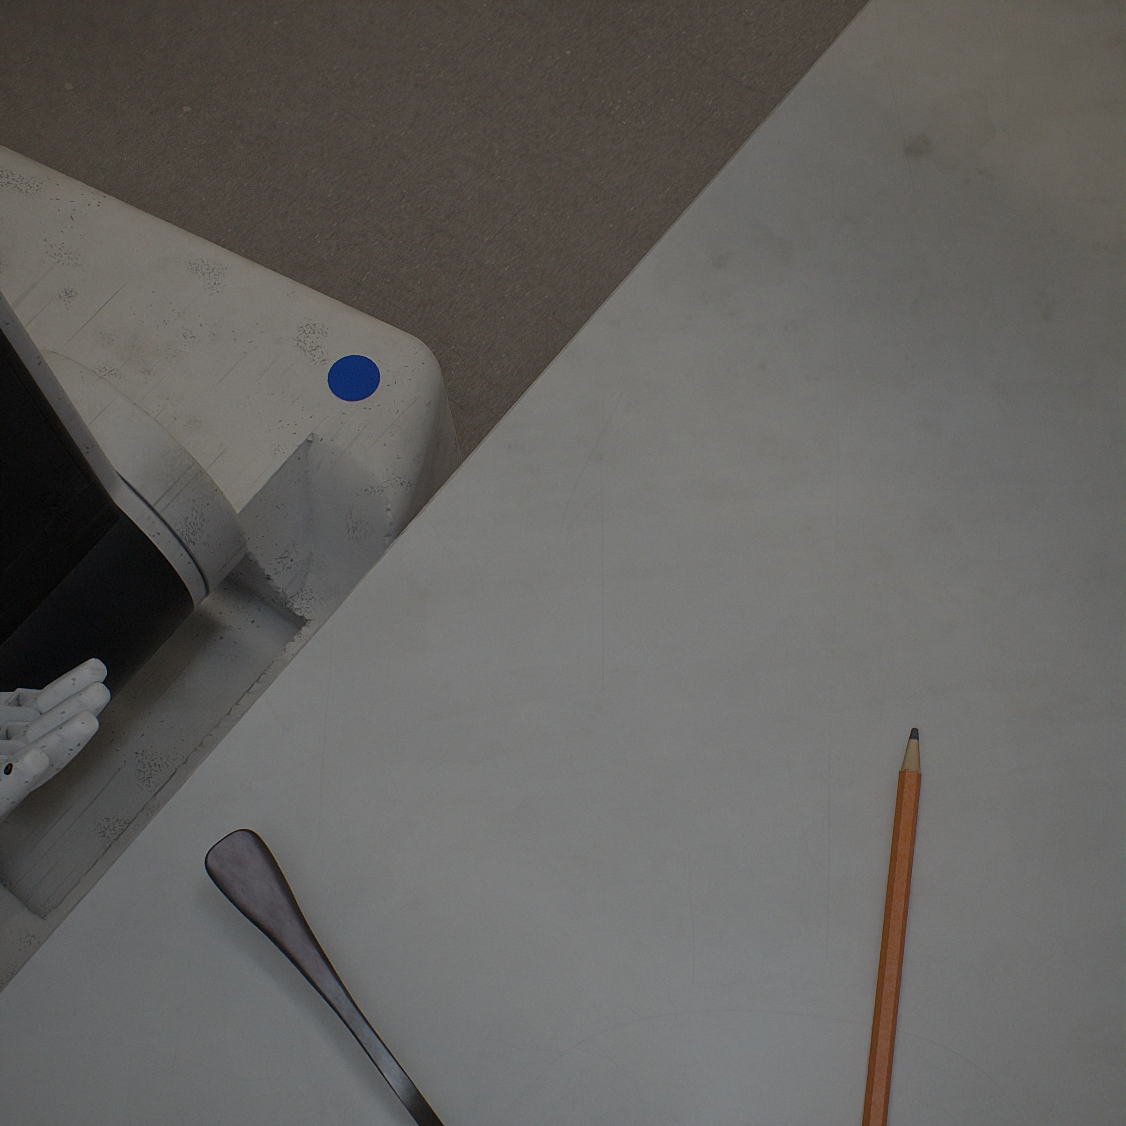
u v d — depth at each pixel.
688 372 0.834
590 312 1.699
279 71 1.794
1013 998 0.736
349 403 1.240
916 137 0.876
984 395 0.829
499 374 1.678
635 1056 0.730
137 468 1.077
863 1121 0.716
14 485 1.001
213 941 0.747
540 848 0.759
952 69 0.889
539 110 1.776
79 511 1.046
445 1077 0.727
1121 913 0.747
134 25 1.815
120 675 1.107
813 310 0.845
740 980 0.739
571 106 1.777
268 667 1.238
